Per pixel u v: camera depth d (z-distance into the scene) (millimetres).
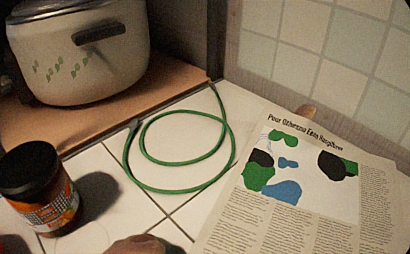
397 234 194
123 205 242
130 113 368
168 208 240
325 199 239
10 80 346
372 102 279
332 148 290
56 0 274
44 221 186
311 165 278
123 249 164
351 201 234
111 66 346
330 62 302
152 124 346
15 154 188
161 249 172
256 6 347
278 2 317
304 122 284
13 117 369
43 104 397
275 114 306
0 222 213
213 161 289
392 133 272
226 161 289
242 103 384
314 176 265
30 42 283
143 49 394
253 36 379
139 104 387
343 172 267
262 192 251
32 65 308
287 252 197
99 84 350
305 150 290
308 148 290
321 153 287
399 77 237
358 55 268
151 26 582
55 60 303
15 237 202
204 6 426
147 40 407
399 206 221
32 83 333
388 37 228
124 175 273
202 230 219
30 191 163
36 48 289
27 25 270
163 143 315
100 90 359
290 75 362
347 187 249
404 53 220
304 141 289
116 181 266
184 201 246
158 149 306
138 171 278
